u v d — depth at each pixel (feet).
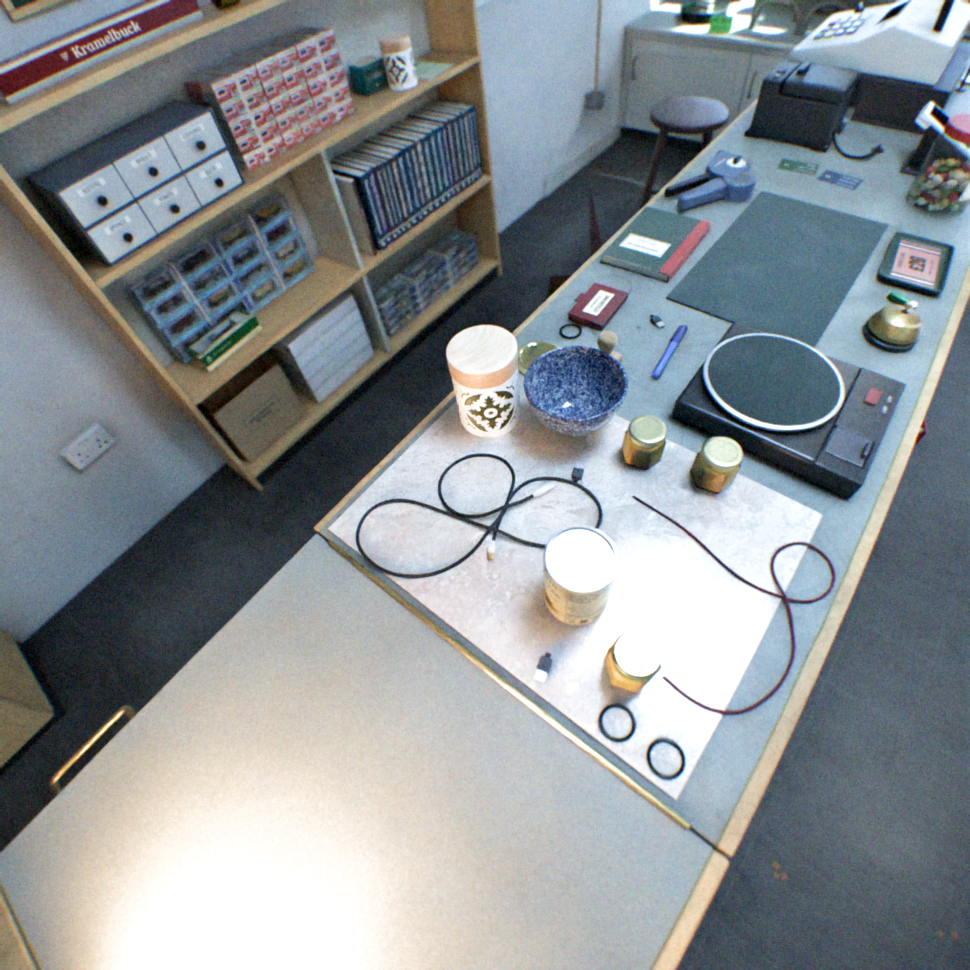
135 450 5.782
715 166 3.624
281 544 6.037
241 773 1.893
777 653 1.881
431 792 1.781
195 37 3.693
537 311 3.149
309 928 1.598
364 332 6.896
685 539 2.176
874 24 3.875
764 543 2.118
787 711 1.768
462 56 5.887
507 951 1.505
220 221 5.266
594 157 10.276
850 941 3.451
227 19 3.790
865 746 4.128
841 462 2.145
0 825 4.641
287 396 6.372
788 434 2.260
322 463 6.649
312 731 1.948
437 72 5.657
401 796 1.786
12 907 1.715
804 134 3.831
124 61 3.440
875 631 4.623
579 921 1.524
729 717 1.786
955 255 2.982
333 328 6.428
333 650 2.119
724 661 1.883
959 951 3.304
